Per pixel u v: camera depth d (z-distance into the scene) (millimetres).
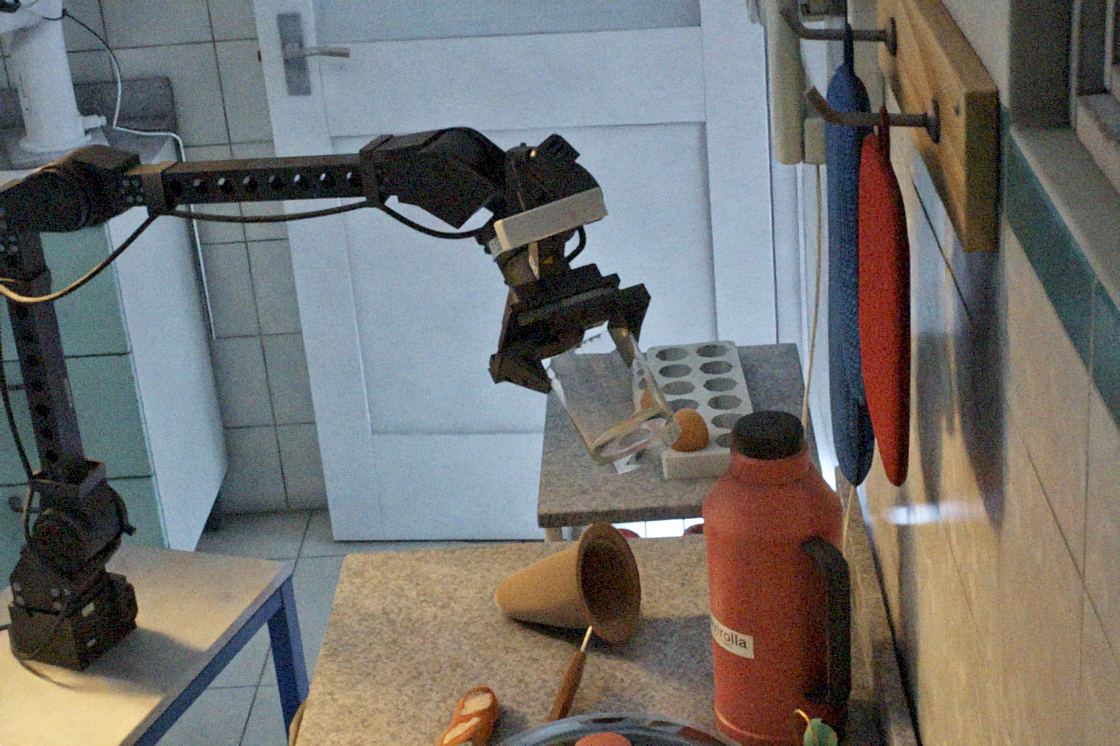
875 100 1504
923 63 1138
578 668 1737
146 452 3363
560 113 3413
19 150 3454
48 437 2003
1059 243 862
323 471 3957
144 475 3382
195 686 2060
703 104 3370
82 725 1964
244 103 3640
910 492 1498
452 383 3681
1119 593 787
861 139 1238
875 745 1642
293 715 2299
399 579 1968
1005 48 968
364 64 3425
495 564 1979
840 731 1650
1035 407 946
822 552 1531
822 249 2219
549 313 1633
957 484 1236
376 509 3805
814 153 1686
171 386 3538
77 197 1806
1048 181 903
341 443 3754
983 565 1148
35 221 1836
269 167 1744
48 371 1944
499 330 3621
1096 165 916
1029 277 940
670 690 1744
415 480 3766
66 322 3266
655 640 1822
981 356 1104
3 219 1848
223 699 3371
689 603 1878
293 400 3892
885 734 1598
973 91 993
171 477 3499
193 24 3581
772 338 3536
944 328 1250
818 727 1359
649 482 2094
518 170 1575
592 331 3595
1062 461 887
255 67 3610
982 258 1079
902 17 1222
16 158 3410
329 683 1802
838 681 1565
